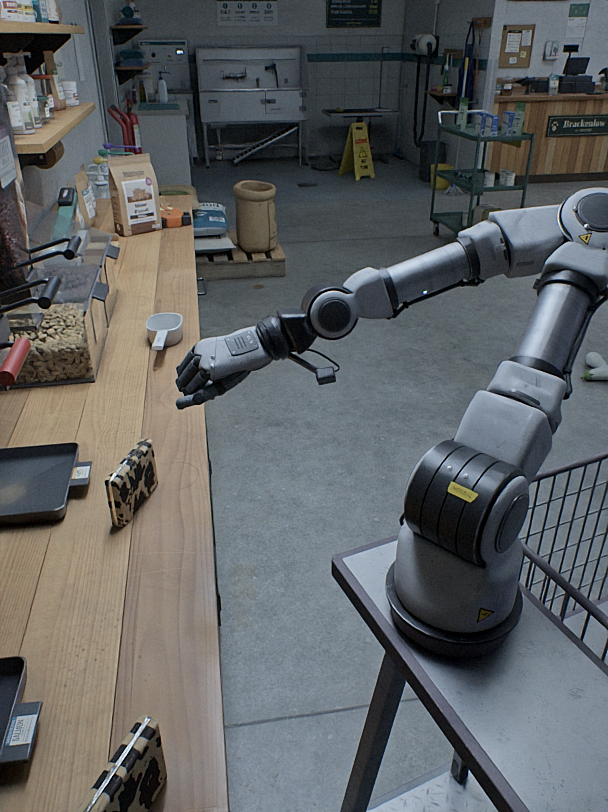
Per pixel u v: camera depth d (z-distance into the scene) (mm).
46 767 695
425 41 7619
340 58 8905
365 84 9111
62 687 780
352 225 6061
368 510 2432
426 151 7649
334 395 3209
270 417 3027
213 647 829
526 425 768
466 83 6874
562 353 827
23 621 868
